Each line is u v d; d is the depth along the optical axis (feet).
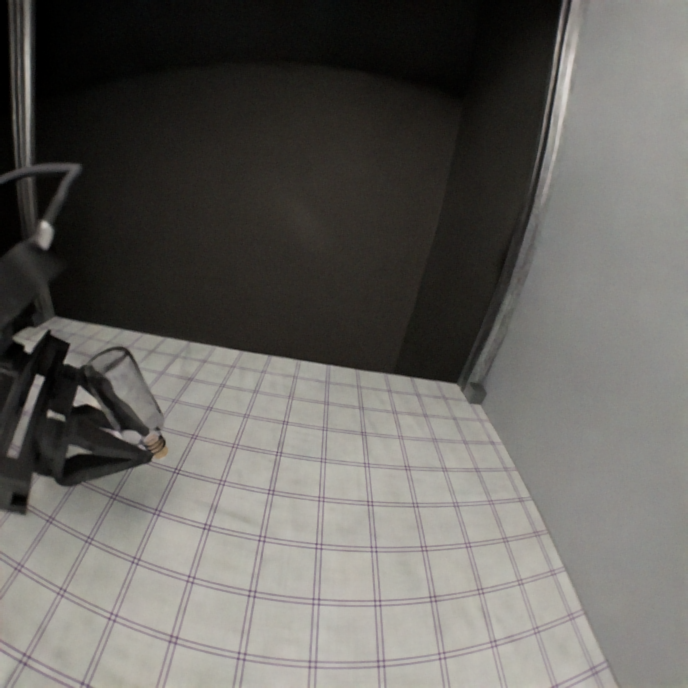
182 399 1.429
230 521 0.905
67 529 0.634
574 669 0.400
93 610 0.454
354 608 0.685
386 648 0.562
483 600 0.698
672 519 0.423
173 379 1.557
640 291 0.711
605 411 0.843
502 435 1.560
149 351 1.751
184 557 0.730
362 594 0.734
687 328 0.502
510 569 0.804
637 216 0.691
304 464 1.226
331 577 0.781
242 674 0.442
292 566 0.798
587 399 0.960
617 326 0.832
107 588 0.533
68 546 0.586
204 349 1.912
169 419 1.280
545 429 1.201
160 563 0.681
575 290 1.105
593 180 0.911
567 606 0.609
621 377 0.786
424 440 1.484
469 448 1.462
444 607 0.688
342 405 1.653
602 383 0.886
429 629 0.617
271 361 1.937
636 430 0.666
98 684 0.296
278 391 1.664
